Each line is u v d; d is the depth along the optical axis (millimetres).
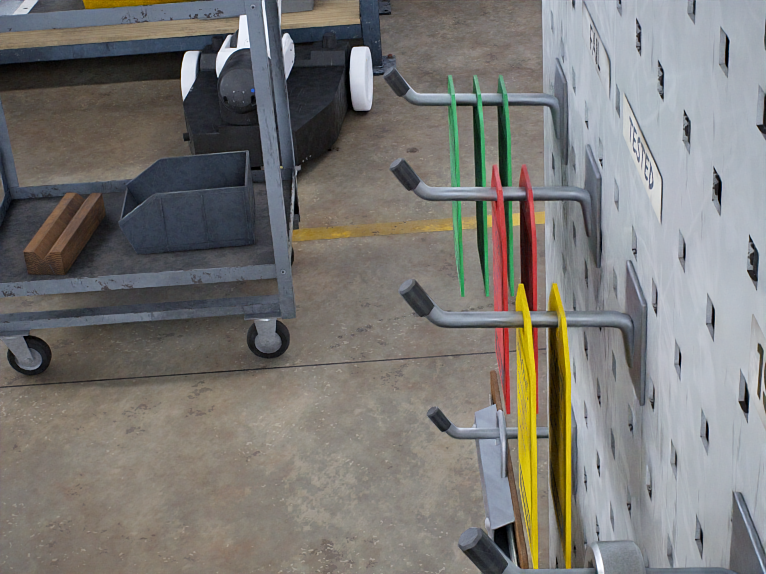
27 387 3393
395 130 4519
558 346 520
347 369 3371
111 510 2975
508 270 717
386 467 3040
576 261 687
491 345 3420
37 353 3406
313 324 3553
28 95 4968
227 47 4314
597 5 565
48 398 3347
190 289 3741
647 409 515
